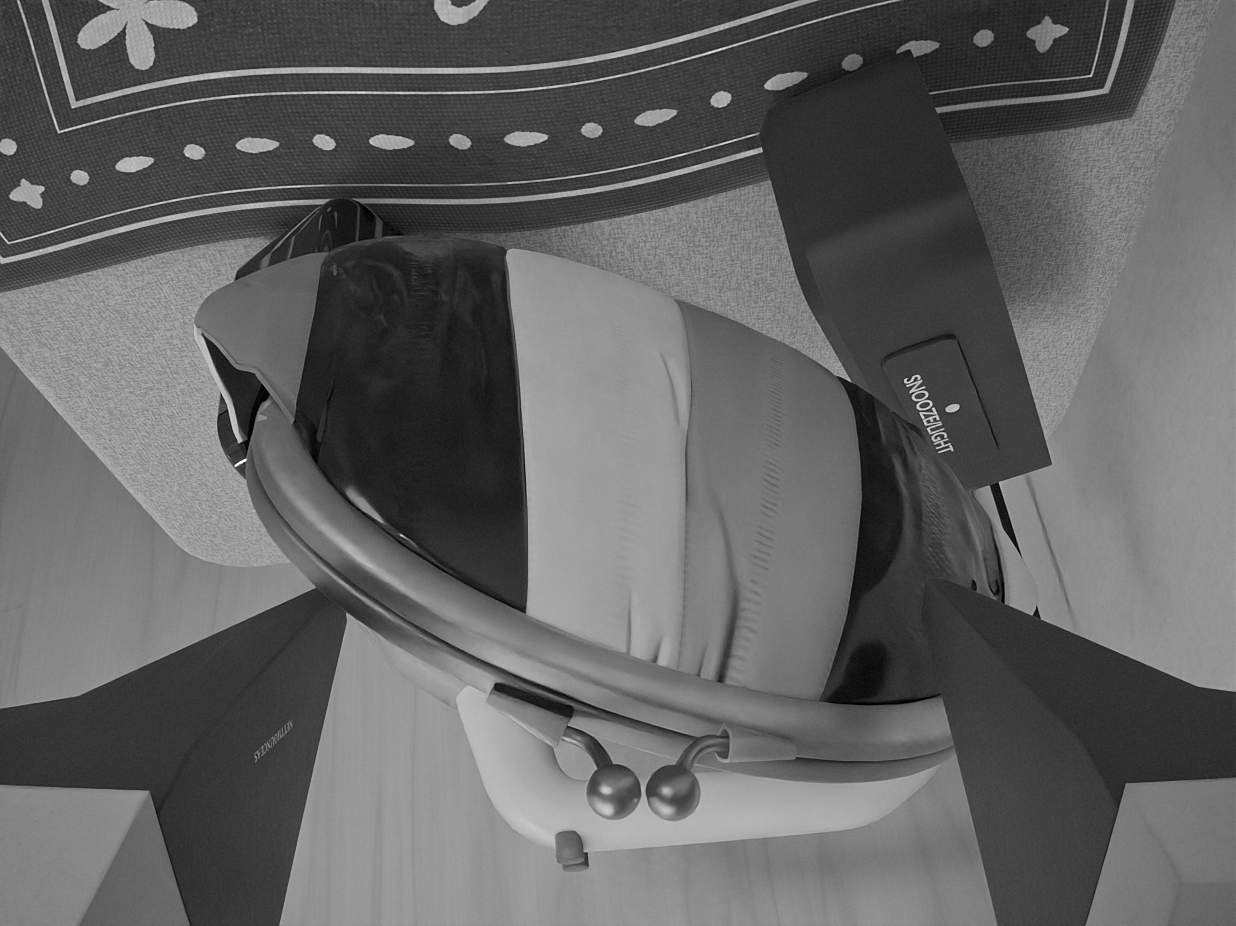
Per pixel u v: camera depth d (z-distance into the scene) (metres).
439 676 0.513
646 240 0.335
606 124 0.295
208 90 0.272
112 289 0.329
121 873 0.081
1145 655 0.530
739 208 0.328
